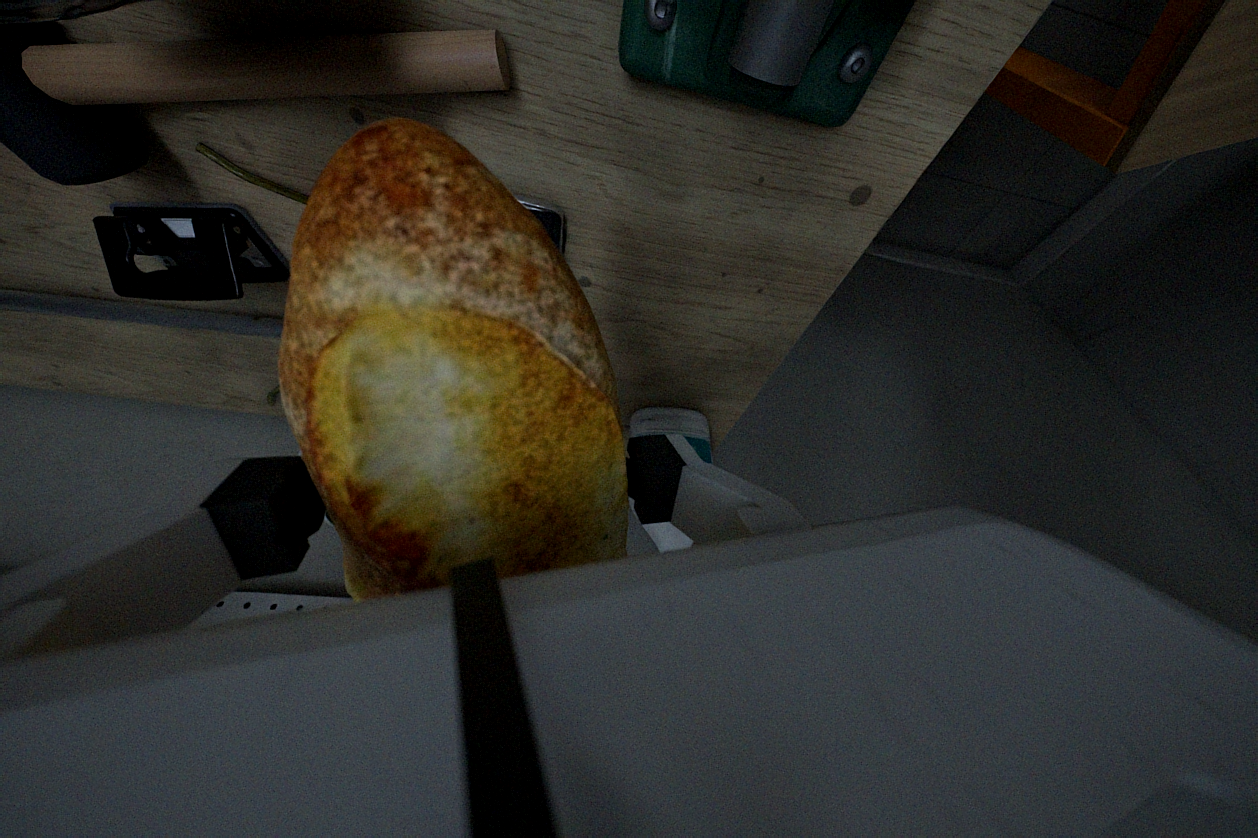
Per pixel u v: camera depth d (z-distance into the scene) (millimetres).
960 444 780
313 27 209
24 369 458
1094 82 363
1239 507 806
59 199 290
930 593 54
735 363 418
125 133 237
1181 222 938
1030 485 752
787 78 169
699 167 261
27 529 418
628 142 250
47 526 423
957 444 779
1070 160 1035
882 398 816
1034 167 1051
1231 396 834
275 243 315
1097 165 1043
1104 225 1081
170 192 284
